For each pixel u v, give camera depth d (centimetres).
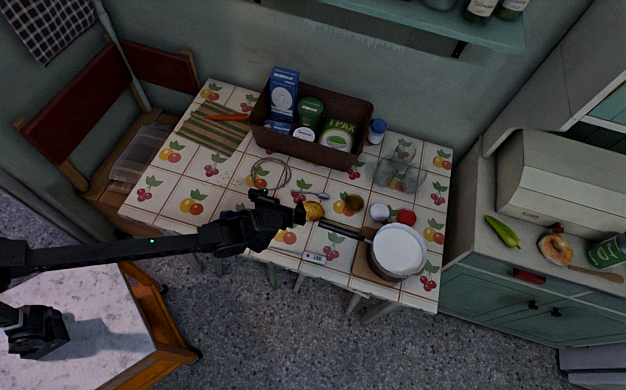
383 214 110.7
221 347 154.4
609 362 139.1
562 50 84.6
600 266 96.9
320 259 100.7
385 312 132.3
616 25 67.5
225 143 119.3
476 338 169.0
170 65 128.3
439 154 127.9
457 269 118.0
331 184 115.9
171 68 129.6
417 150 127.7
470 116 116.5
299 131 115.7
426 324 169.7
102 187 138.5
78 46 117.2
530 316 136.6
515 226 102.7
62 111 111.6
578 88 73.5
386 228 100.6
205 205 106.8
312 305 168.1
